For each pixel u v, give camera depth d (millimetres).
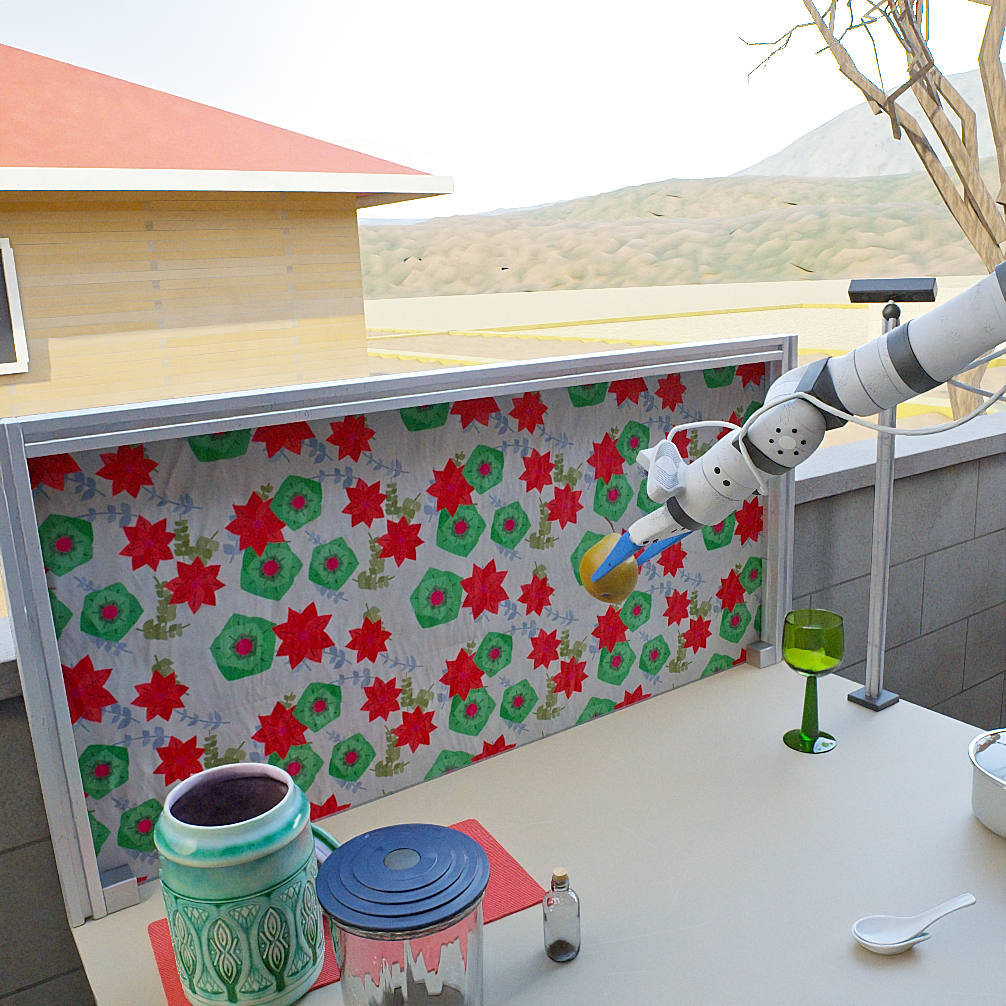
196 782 979
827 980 950
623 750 1442
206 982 911
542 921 1065
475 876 860
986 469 2179
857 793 1289
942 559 2139
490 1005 942
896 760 1368
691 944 1015
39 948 1168
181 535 1118
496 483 1359
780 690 1617
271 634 1204
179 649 1140
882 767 1352
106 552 1073
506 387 1293
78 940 1061
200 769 1180
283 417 1123
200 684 1162
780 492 1652
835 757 1387
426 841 902
